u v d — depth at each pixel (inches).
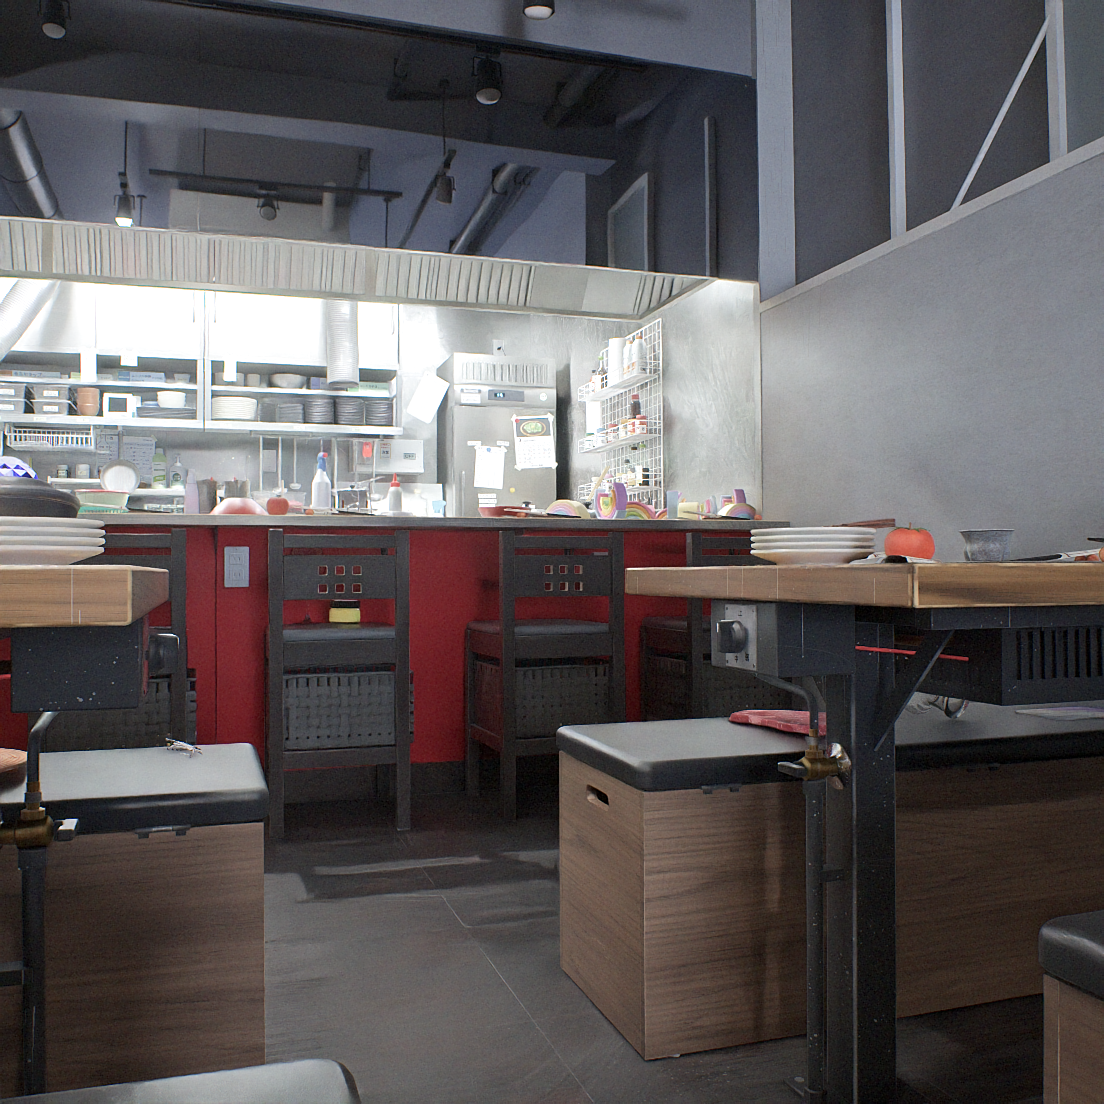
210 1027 50.44
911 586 38.63
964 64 111.74
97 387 219.45
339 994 67.37
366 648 110.24
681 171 139.57
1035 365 95.04
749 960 59.79
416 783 128.69
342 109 125.79
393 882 92.03
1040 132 101.47
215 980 50.57
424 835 108.60
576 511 138.27
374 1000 66.41
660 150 138.68
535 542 116.28
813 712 52.73
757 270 142.78
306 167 124.33
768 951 60.18
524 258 132.51
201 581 121.21
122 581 28.28
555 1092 54.43
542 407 240.78
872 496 118.70
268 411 220.08
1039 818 66.36
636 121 137.70
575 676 119.33
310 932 79.14
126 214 118.00
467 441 235.04
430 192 128.93
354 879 92.96
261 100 122.86
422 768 128.96
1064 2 97.64
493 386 236.96
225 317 217.12
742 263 142.09
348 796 126.11
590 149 135.60
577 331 233.54
